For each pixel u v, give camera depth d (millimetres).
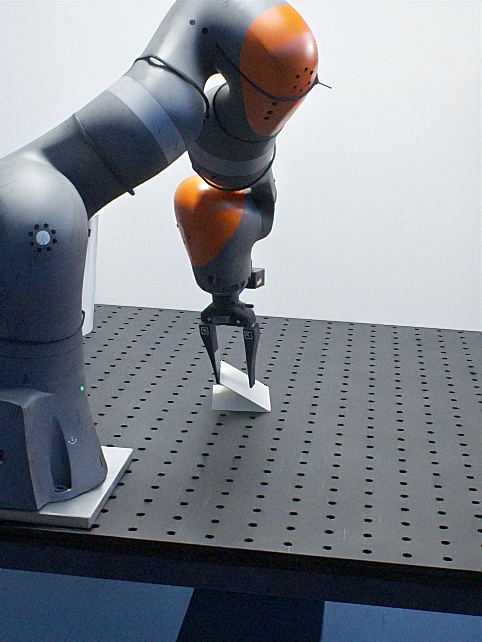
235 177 1719
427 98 2531
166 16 1562
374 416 1977
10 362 1471
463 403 2076
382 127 2558
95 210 1570
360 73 2536
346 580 1431
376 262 2631
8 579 2749
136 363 2240
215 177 1723
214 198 1825
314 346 2433
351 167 2587
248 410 1976
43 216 1417
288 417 1950
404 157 2567
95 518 1491
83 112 1513
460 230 2589
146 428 1860
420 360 2359
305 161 2597
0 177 1442
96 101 1510
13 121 2661
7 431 1441
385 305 2652
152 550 1444
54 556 1475
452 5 2478
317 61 1553
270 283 2674
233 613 2036
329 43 2530
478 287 2615
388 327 2636
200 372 2197
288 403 2036
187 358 2293
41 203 1421
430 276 2623
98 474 1564
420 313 2646
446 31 2492
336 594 1437
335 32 2522
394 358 2366
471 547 1461
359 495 1617
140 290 2718
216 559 1436
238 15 1517
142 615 2604
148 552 1446
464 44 2494
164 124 1492
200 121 1534
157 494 1587
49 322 1461
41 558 1478
